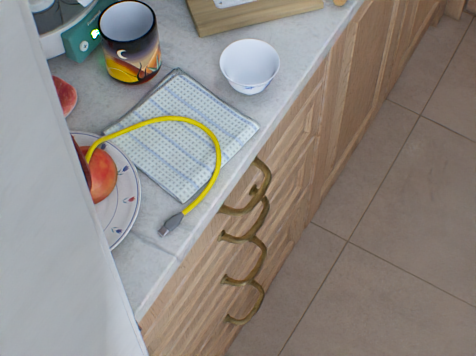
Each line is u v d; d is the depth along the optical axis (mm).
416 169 2103
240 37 1178
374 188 2073
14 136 440
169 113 1100
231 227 1277
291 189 1535
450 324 1873
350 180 2087
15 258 506
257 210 1363
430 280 1935
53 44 1114
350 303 1908
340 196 2062
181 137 1080
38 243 527
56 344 635
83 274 621
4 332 538
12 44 396
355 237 2000
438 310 1893
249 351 1848
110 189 1021
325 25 1189
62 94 1100
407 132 2164
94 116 1107
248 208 1138
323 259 1970
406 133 2162
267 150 1238
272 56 1101
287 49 1165
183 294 1191
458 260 1962
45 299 577
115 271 705
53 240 546
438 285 1927
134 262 990
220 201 1053
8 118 425
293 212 1653
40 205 505
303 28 1186
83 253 603
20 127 441
